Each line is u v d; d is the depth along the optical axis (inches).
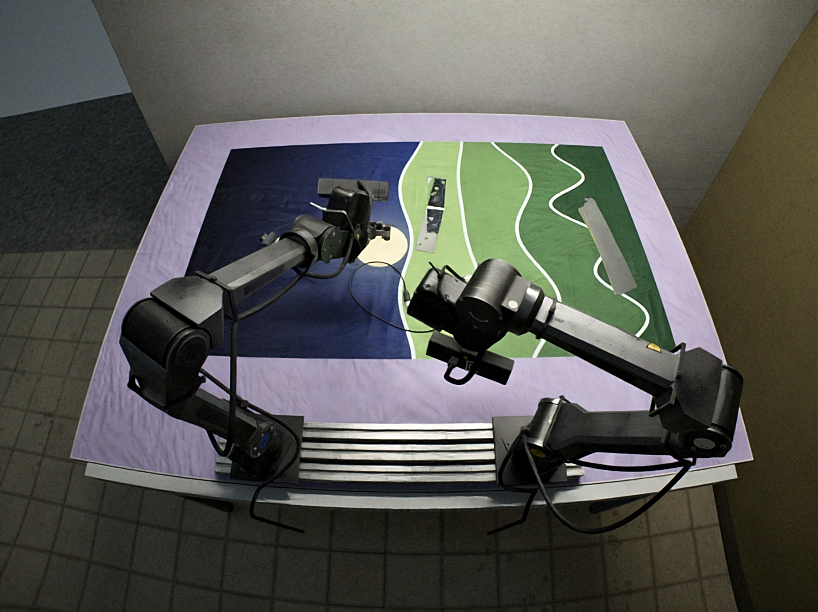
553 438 23.74
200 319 16.68
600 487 29.25
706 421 14.37
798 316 44.12
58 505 58.41
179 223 44.56
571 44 46.49
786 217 46.08
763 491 47.15
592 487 29.30
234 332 19.08
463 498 29.41
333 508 30.34
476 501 29.25
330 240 24.64
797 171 43.55
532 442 24.34
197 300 17.47
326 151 50.06
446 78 51.44
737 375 15.60
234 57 48.64
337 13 44.56
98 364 35.34
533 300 16.94
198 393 19.22
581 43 46.24
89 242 90.88
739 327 56.23
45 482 60.41
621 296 38.19
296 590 53.72
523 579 53.96
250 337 36.78
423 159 48.79
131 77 49.60
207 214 45.07
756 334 52.24
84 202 98.79
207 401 19.90
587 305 37.77
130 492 60.71
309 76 51.32
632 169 47.84
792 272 45.29
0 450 63.03
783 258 46.93
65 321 78.92
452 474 29.37
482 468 29.33
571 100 52.97
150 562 54.70
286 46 47.81
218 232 43.56
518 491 26.79
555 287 38.91
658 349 15.98
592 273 39.68
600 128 52.19
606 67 48.51
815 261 41.39
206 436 31.96
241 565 55.45
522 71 50.07
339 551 57.00
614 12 42.47
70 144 114.52
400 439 30.71
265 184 47.28
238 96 53.37
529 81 51.16
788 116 44.07
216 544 57.02
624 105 52.79
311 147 50.58
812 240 41.79
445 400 33.45
